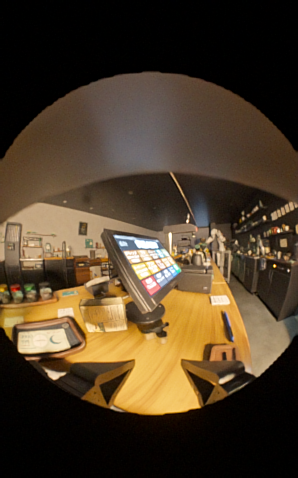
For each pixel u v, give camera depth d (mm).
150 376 64
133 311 279
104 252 3670
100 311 177
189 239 6157
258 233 1776
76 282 2284
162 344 147
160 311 281
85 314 162
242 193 1672
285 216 611
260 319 571
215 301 289
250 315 778
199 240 6100
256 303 959
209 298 332
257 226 1771
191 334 167
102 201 2399
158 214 3752
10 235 730
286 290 346
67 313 203
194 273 409
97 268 3112
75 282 2220
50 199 1608
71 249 2527
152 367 85
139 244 273
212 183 1617
